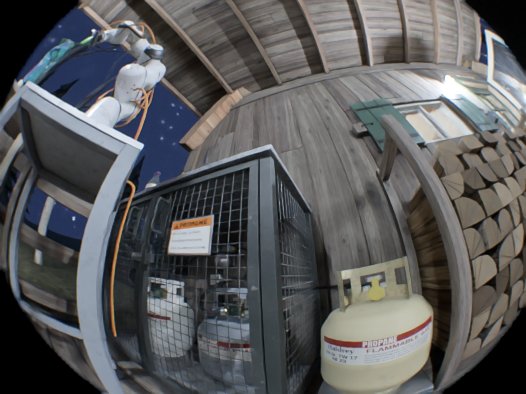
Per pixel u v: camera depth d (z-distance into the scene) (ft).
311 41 4.256
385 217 2.283
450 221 0.814
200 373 0.963
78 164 0.778
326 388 0.596
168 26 2.892
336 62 5.077
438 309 0.845
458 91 2.650
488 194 0.689
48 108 0.271
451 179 0.959
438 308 0.851
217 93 6.275
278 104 5.124
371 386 0.313
